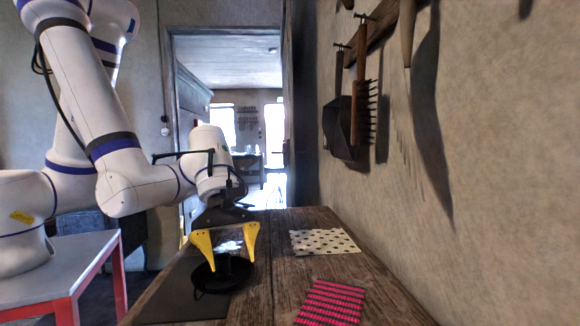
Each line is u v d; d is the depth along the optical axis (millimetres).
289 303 422
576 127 212
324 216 893
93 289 1865
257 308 412
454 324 364
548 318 239
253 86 5976
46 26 537
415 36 434
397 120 403
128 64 1970
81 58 543
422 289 440
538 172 243
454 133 352
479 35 305
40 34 541
